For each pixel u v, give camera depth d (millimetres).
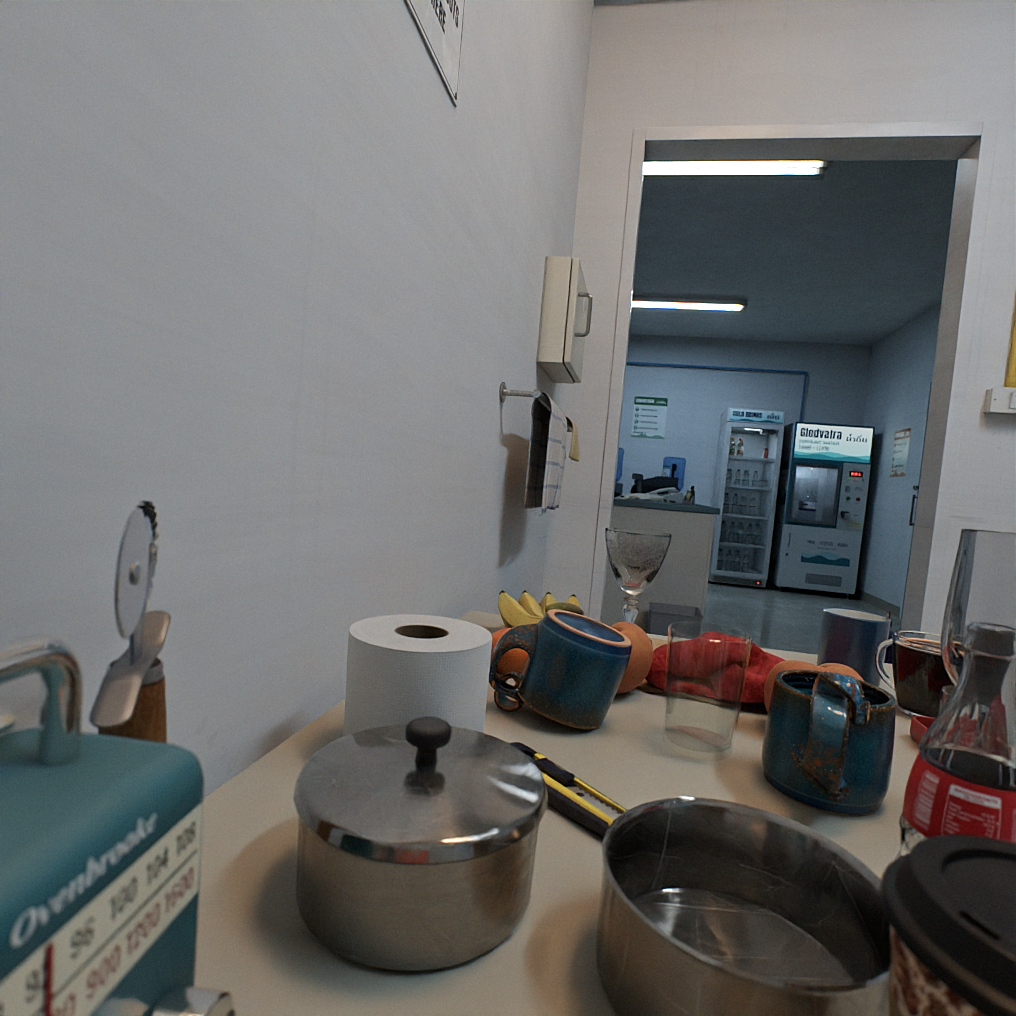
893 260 4452
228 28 368
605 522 1932
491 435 1121
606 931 258
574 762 481
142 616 245
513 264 1159
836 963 281
